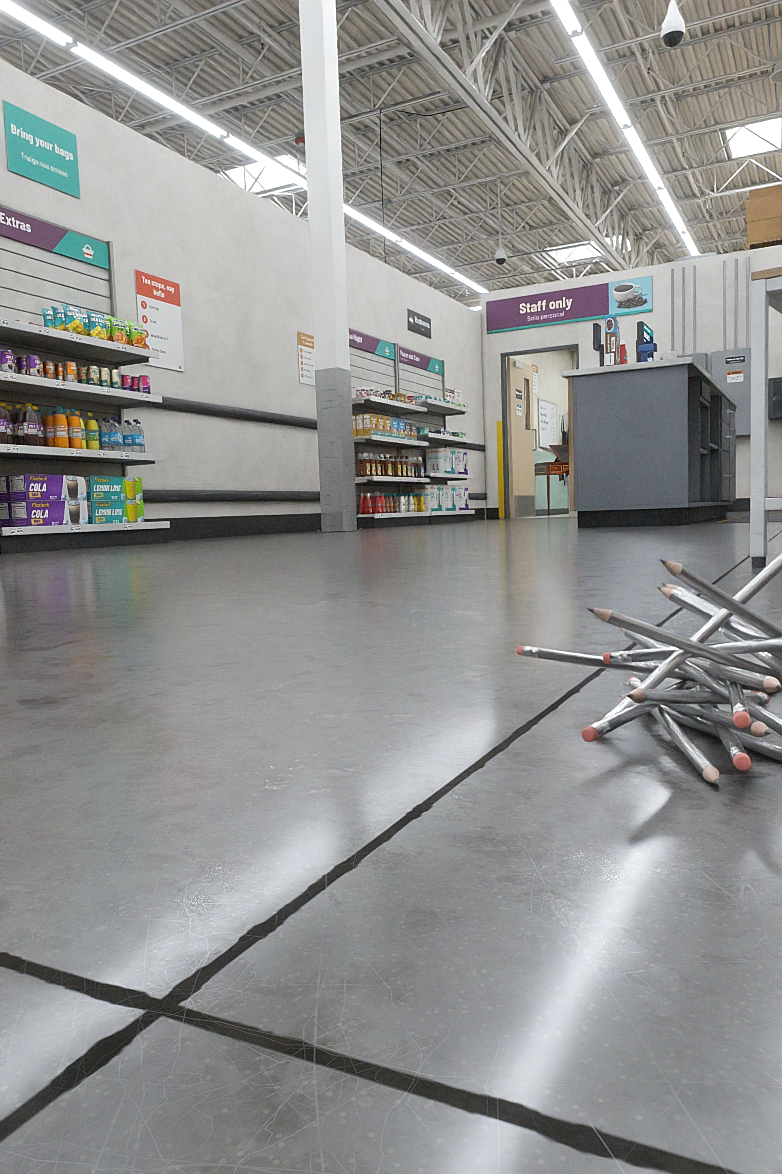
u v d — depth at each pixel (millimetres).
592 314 10220
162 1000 231
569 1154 171
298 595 1401
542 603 1153
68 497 4541
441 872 307
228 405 6302
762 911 269
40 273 4738
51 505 4441
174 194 5759
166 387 5709
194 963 250
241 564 2408
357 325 8016
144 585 1746
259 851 332
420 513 8408
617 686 610
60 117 4900
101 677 720
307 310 7244
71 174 4966
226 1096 192
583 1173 166
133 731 530
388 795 392
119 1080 199
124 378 5011
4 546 4173
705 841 326
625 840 330
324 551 3071
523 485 11386
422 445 8434
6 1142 180
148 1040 214
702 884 289
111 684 687
